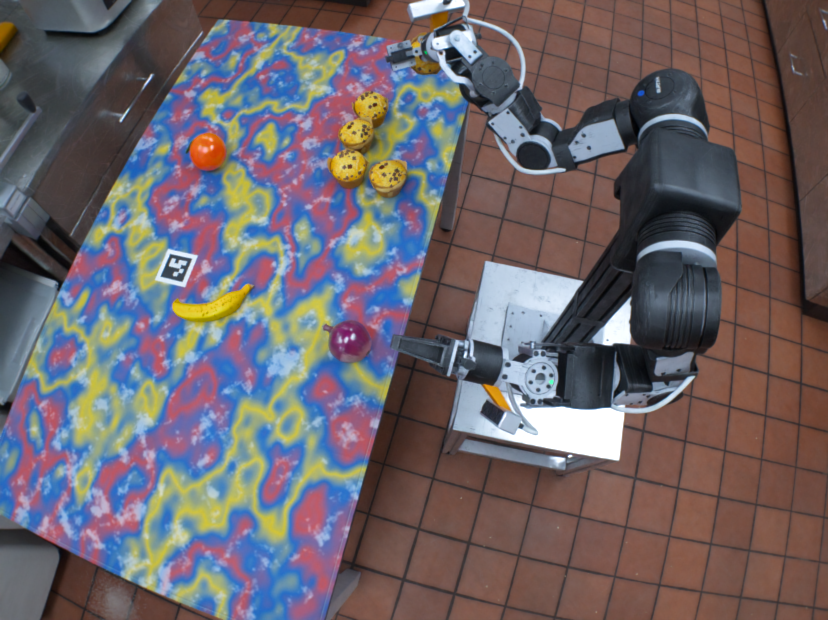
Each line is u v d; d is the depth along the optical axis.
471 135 2.141
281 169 1.104
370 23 2.415
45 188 1.058
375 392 0.923
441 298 1.860
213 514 0.836
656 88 0.672
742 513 1.564
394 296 0.993
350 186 1.069
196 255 1.023
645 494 1.601
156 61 1.309
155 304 0.982
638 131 0.740
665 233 0.582
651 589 1.480
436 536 1.556
